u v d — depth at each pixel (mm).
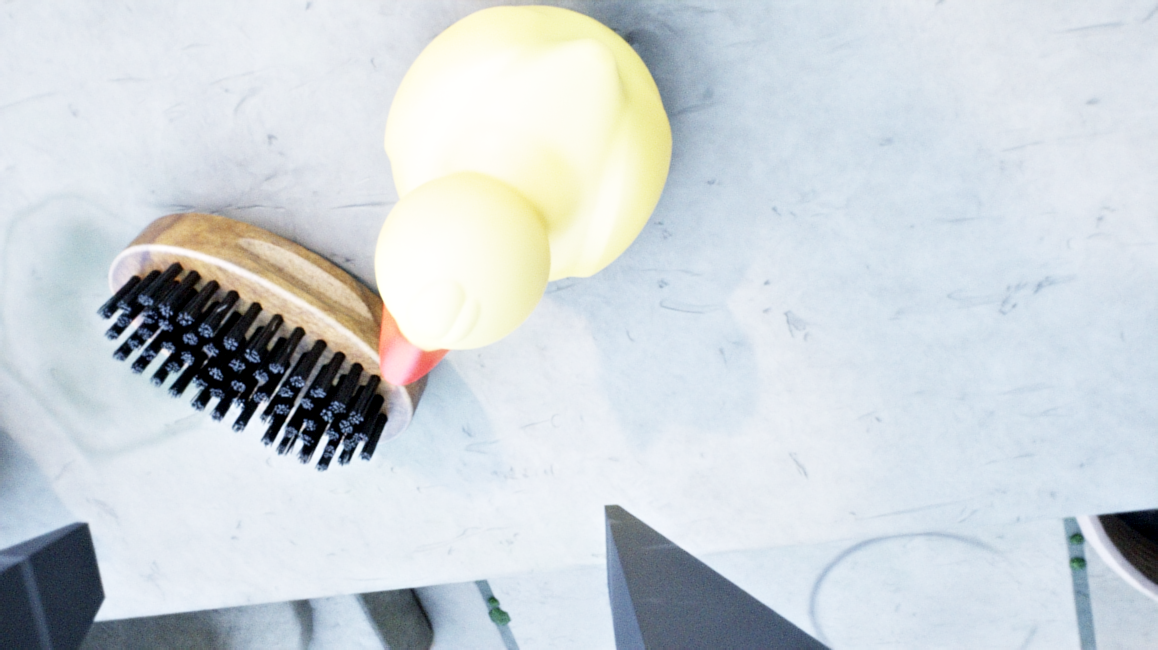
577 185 263
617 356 347
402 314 249
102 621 1004
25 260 370
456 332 245
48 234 362
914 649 1148
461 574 412
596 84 247
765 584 1138
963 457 343
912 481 351
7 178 353
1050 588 1073
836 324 326
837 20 280
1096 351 315
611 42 267
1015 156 290
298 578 429
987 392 329
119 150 340
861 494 358
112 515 430
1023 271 306
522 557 401
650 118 267
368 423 326
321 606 1134
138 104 330
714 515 374
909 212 303
